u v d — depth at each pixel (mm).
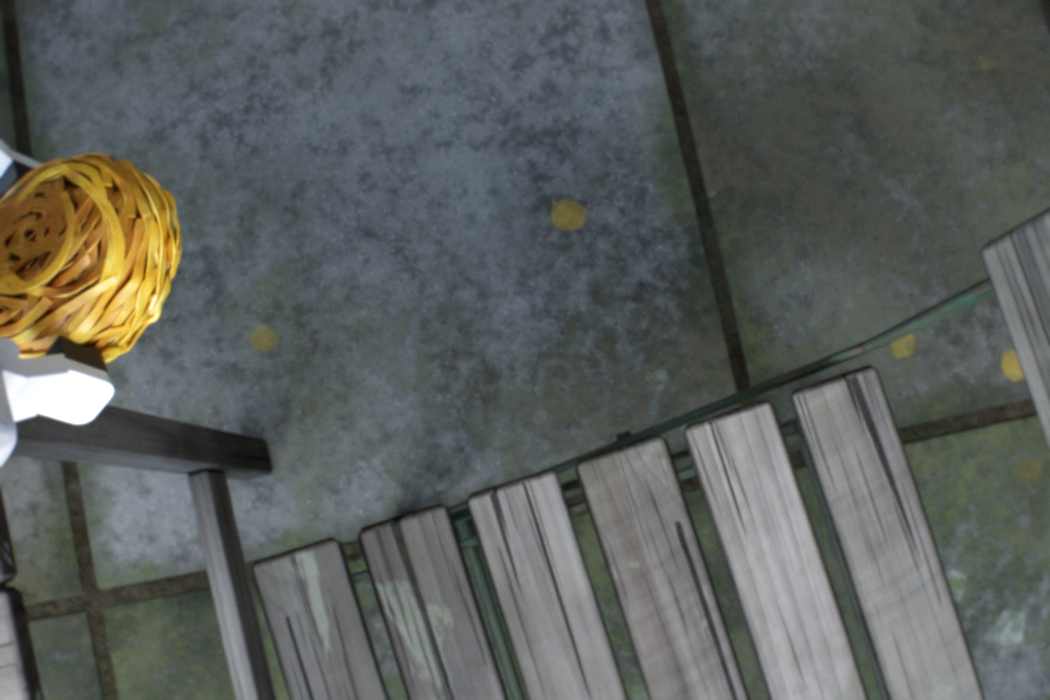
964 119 1237
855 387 750
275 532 1202
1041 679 1167
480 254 1231
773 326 1215
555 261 1228
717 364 1212
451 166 1242
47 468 1214
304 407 1216
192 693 1185
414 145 1246
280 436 1213
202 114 1255
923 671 728
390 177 1242
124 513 1207
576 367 1215
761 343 1214
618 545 742
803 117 1240
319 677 736
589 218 1233
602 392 1212
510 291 1226
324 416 1215
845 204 1228
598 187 1236
